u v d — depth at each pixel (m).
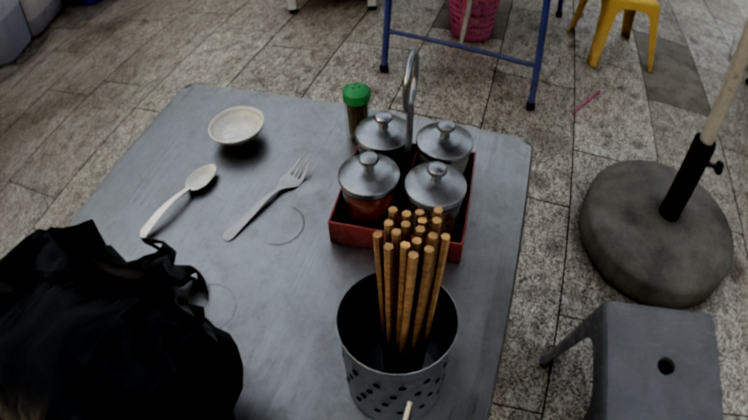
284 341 0.516
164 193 0.662
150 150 0.724
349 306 0.418
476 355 0.501
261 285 0.563
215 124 0.724
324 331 0.524
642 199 1.194
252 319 0.533
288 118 0.762
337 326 0.388
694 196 1.202
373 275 0.420
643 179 1.245
